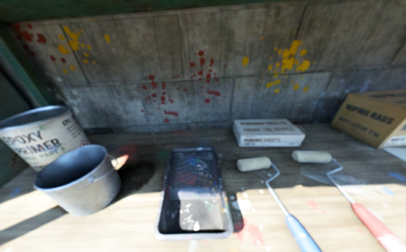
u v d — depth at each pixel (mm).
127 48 510
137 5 341
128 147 565
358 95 510
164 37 491
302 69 554
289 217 284
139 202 355
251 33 486
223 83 586
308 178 386
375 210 305
